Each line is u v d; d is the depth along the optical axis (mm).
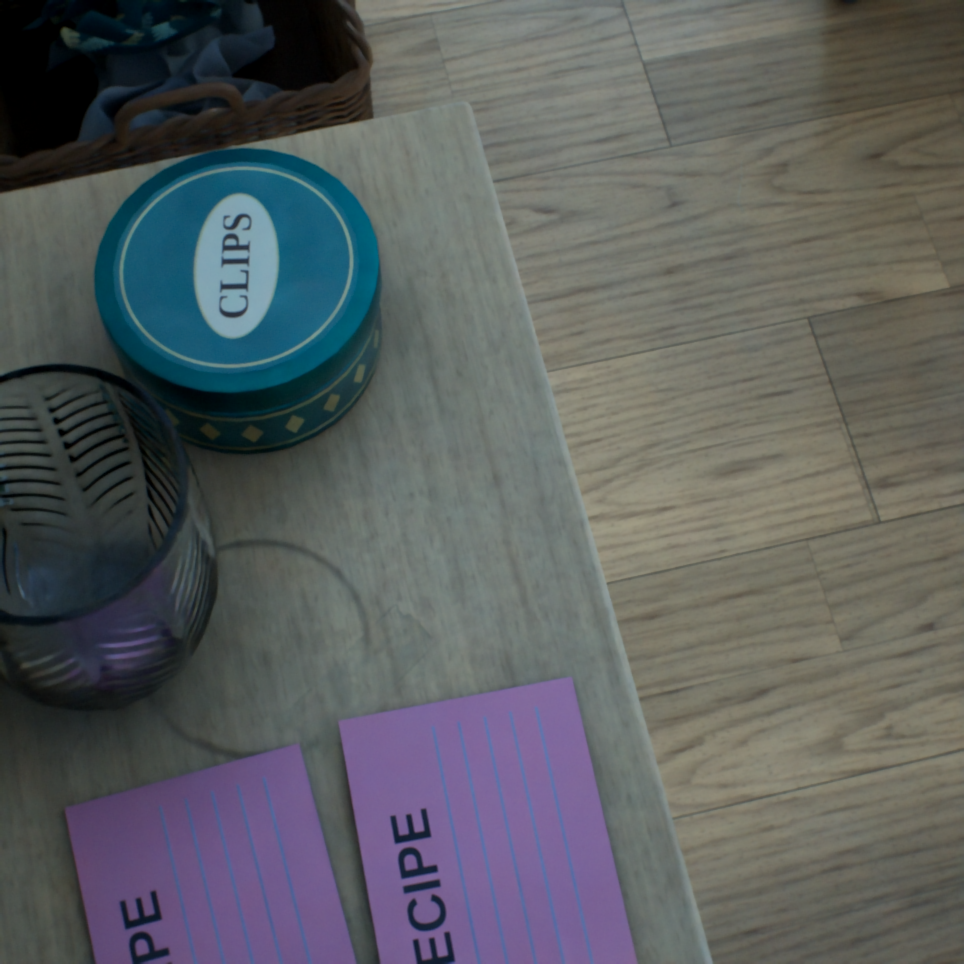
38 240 695
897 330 1603
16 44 1728
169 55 1661
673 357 1593
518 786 603
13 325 680
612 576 1508
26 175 1408
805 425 1565
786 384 1581
